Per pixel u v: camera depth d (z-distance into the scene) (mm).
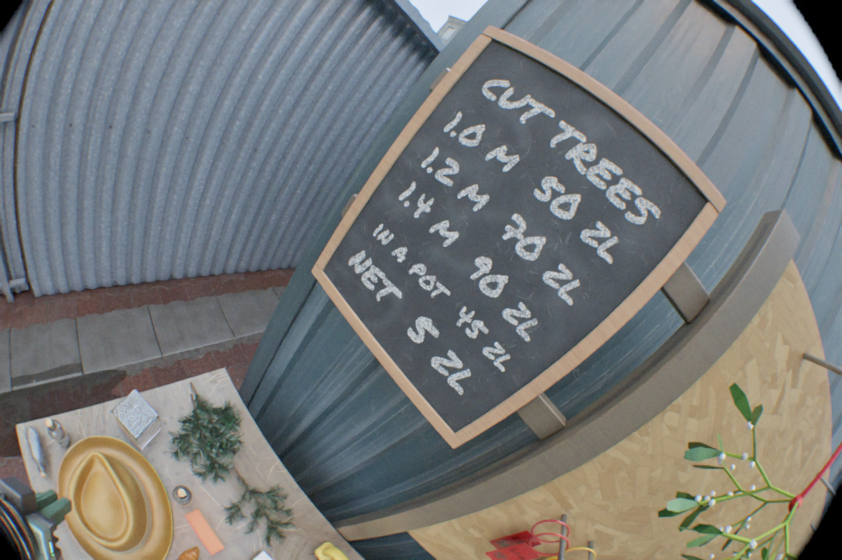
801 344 94
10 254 423
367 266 386
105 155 716
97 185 763
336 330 726
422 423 602
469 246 312
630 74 316
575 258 255
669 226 200
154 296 1356
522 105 260
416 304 354
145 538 221
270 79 1096
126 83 582
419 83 505
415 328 358
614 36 303
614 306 238
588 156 234
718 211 164
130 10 354
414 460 647
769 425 115
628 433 218
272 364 888
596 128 224
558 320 270
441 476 591
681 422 193
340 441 782
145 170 938
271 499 468
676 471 189
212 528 346
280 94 1195
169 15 506
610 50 317
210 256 1662
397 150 340
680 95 277
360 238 388
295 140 1512
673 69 269
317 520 499
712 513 142
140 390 965
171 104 821
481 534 330
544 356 280
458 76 287
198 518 337
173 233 1314
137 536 195
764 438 116
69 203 661
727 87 201
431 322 346
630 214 221
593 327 251
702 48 211
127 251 1126
